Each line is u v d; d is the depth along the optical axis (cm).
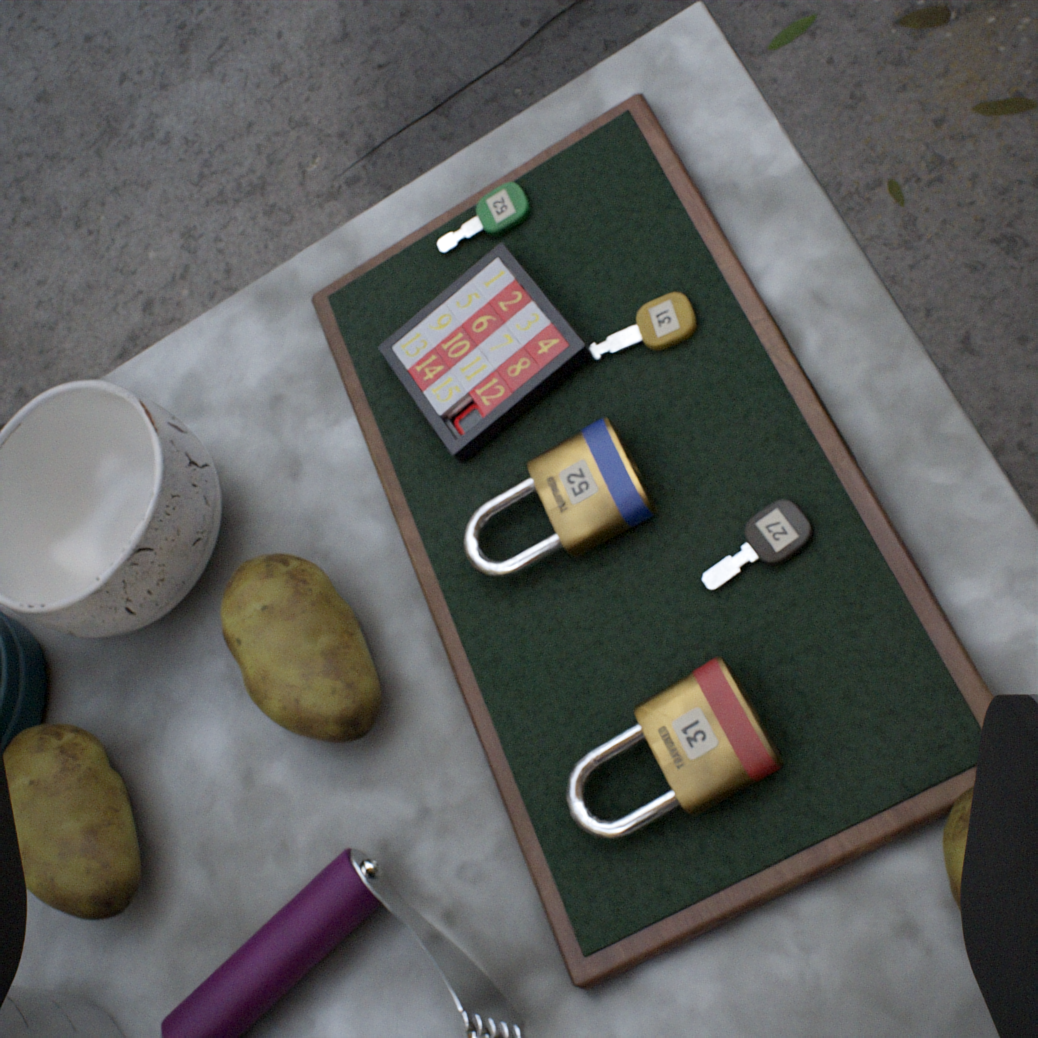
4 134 180.6
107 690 73.7
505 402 67.0
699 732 57.3
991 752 9.8
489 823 63.1
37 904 71.0
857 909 55.9
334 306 74.7
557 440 66.7
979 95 129.1
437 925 62.4
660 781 59.3
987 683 56.9
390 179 153.1
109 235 167.0
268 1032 63.9
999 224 124.2
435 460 69.0
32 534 74.5
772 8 141.2
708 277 66.5
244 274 156.7
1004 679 56.7
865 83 134.2
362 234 77.4
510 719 62.9
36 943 70.2
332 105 160.1
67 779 67.6
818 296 65.5
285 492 73.6
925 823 55.4
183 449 68.8
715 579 60.9
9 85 183.5
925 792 55.2
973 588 58.3
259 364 77.1
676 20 74.0
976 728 55.1
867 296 64.5
